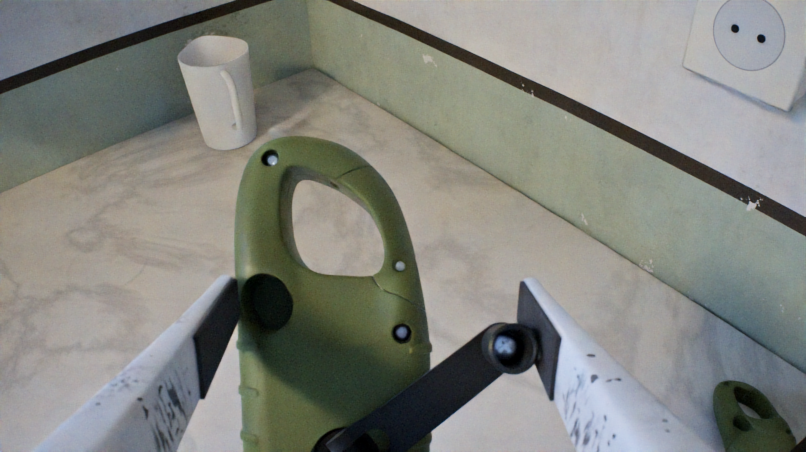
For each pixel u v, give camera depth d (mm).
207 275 602
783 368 496
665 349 519
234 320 154
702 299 558
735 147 467
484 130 702
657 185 545
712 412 468
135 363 107
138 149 783
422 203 681
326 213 672
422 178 717
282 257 161
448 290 581
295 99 869
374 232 646
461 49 671
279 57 904
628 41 503
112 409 92
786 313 489
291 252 166
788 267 471
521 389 494
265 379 153
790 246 462
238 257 161
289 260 161
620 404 98
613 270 595
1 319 559
